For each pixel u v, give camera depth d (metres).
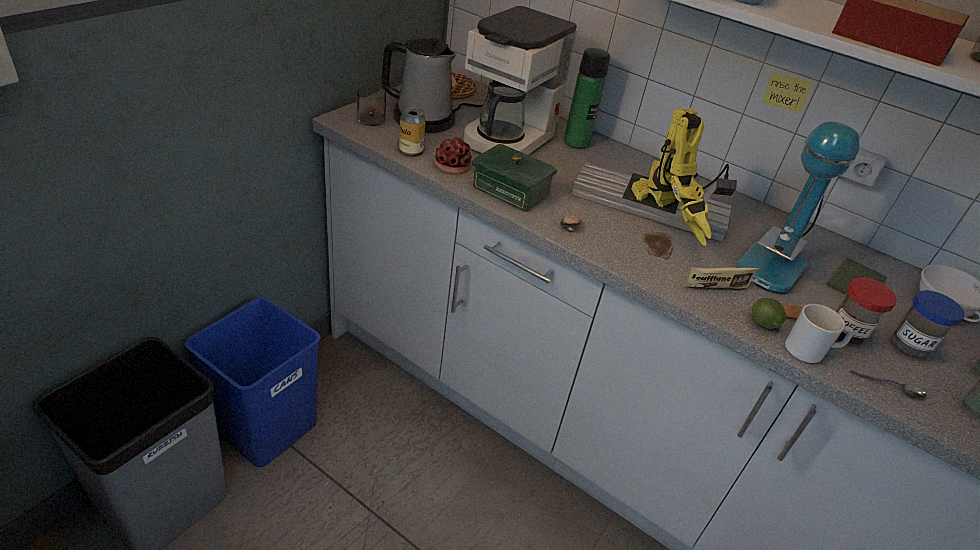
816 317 1.318
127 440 1.779
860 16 1.236
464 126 1.908
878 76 1.487
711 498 1.650
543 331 1.731
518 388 1.908
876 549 1.425
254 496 1.901
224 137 1.639
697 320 1.375
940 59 1.190
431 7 2.060
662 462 1.695
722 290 1.451
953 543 1.308
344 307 2.276
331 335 2.436
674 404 1.577
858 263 1.590
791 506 1.510
